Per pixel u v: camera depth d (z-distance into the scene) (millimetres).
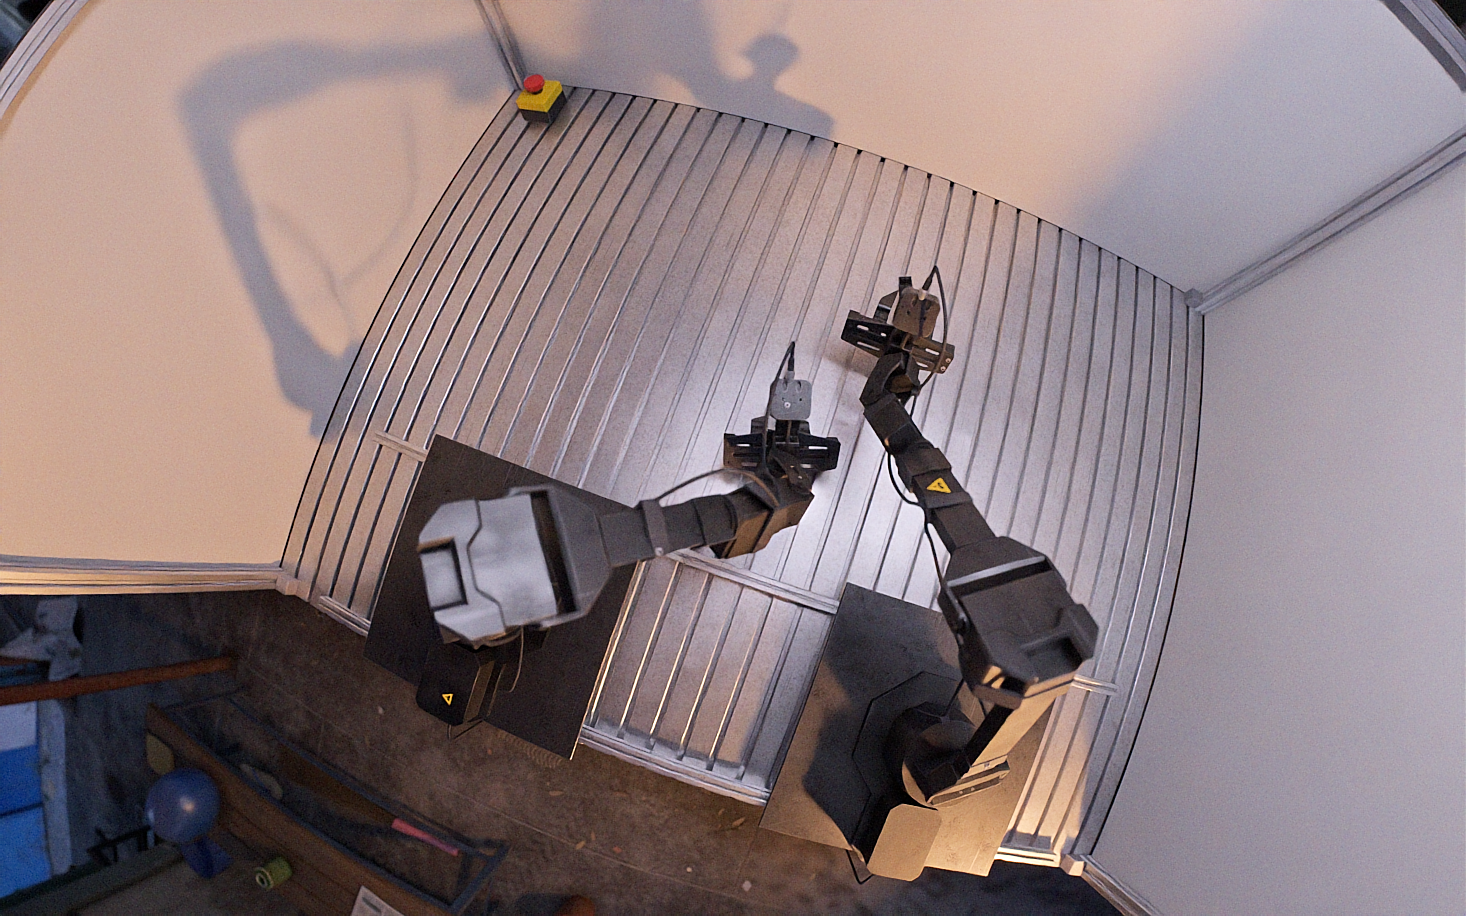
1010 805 629
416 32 563
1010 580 392
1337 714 351
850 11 557
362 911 948
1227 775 470
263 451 614
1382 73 247
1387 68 237
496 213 795
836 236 789
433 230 791
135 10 196
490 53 732
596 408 741
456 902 1044
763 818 628
